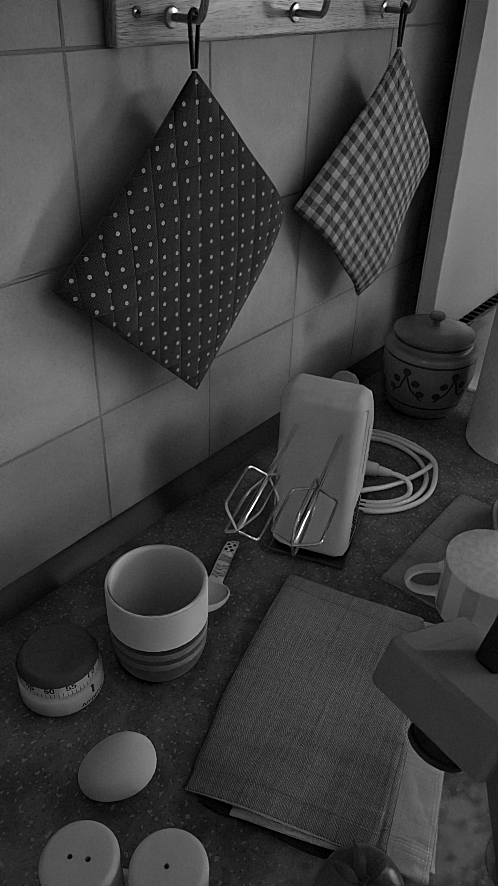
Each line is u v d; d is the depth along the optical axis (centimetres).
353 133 73.6
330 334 93.9
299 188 76.0
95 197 55.6
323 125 75.0
